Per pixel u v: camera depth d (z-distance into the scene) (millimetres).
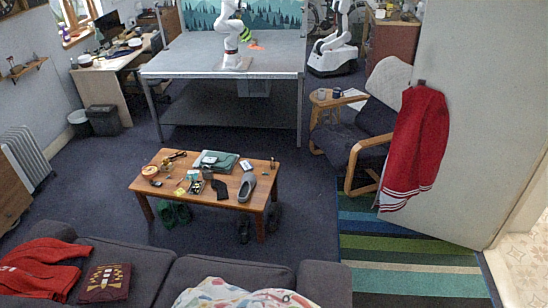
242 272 1625
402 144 1803
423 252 2118
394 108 2470
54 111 3286
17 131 2583
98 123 3459
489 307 1754
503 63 1400
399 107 2422
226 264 1692
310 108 3809
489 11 1312
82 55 3367
